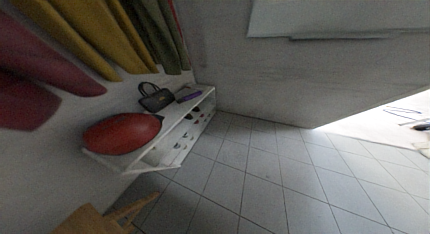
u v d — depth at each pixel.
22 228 0.310
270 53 0.566
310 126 1.030
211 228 0.509
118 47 0.282
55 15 0.196
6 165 0.252
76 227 0.295
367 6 0.337
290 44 0.501
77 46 0.243
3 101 0.168
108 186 0.527
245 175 0.709
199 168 0.753
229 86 0.910
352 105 0.676
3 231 0.281
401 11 0.325
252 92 0.880
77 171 0.386
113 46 0.277
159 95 0.517
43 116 0.200
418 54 0.396
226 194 0.622
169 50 0.401
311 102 0.766
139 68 0.349
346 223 0.515
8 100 0.175
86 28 0.234
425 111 1.295
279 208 0.566
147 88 0.539
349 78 0.545
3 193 0.261
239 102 1.075
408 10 0.320
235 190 0.638
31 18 0.206
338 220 0.524
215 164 0.776
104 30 0.247
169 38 0.346
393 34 0.346
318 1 0.360
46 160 0.307
